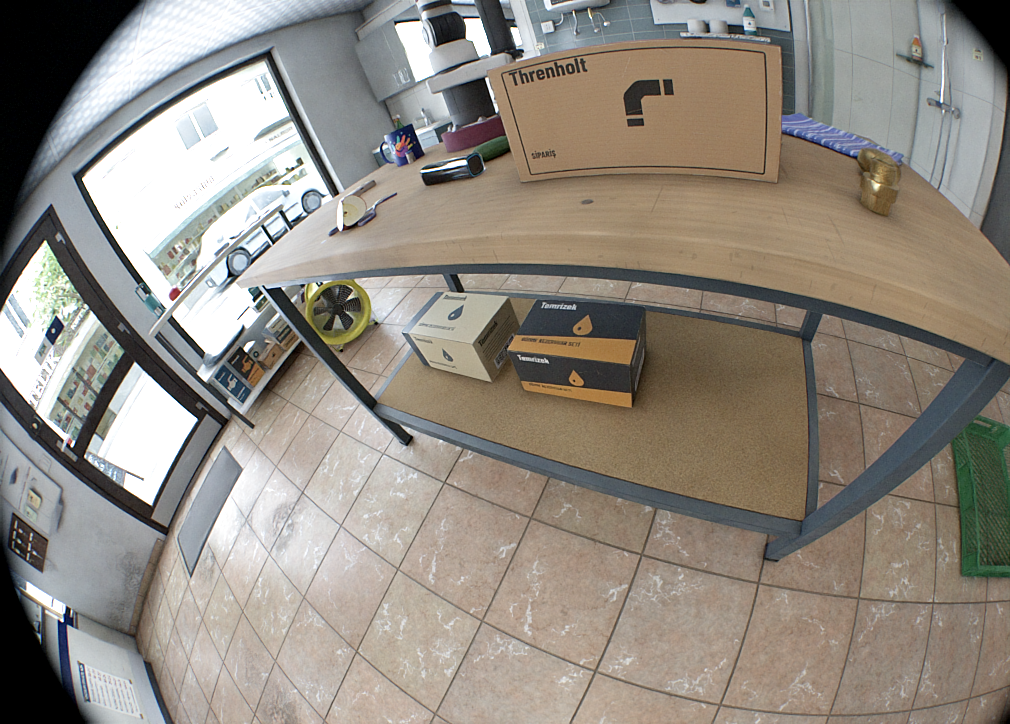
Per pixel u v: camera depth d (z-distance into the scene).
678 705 0.551
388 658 0.749
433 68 0.463
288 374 1.828
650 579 0.775
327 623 0.836
